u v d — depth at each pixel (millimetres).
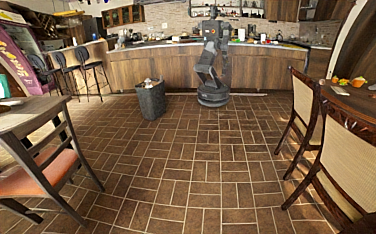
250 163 1573
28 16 3799
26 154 652
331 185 731
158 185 1402
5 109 1100
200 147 1834
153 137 2028
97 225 1024
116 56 2980
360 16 2879
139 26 5383
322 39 3646
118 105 2890
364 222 557
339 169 625
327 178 769
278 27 4857
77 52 2535
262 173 1444
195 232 1011
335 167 650
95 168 1563
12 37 3342
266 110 2482
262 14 4527
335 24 3209
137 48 2855
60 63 2712
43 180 746
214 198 1263
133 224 1059
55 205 1147
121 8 4802
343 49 3175
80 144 1917
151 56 2938
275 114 2364
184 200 1261
